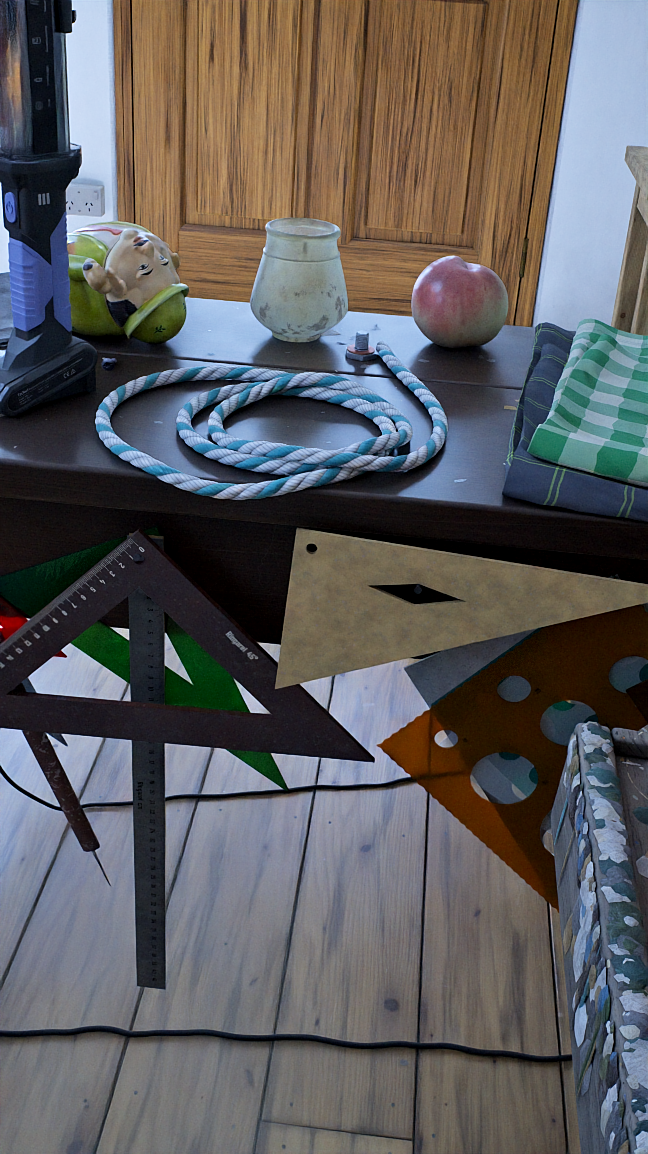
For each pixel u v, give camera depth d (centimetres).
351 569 84.4
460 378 103.8
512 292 327.2
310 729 92.0
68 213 324.9
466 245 323.9
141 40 306.4
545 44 297.4
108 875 151.8
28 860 153.2
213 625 88.5
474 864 157.1
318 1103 125.3
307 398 97.9
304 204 323.1
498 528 83.4
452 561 83.4
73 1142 120.0
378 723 182.0
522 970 142.2
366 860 156.6
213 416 90.9
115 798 164.3
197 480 82.8
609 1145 47.5
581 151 308.4
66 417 91.9
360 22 299.3
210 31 304.5
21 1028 131.3
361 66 304.5
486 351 110.1
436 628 85.6
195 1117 123.1
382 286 330.0
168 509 85.3
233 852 156.5
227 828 160.3
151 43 306.5
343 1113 124.5
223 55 306.8
